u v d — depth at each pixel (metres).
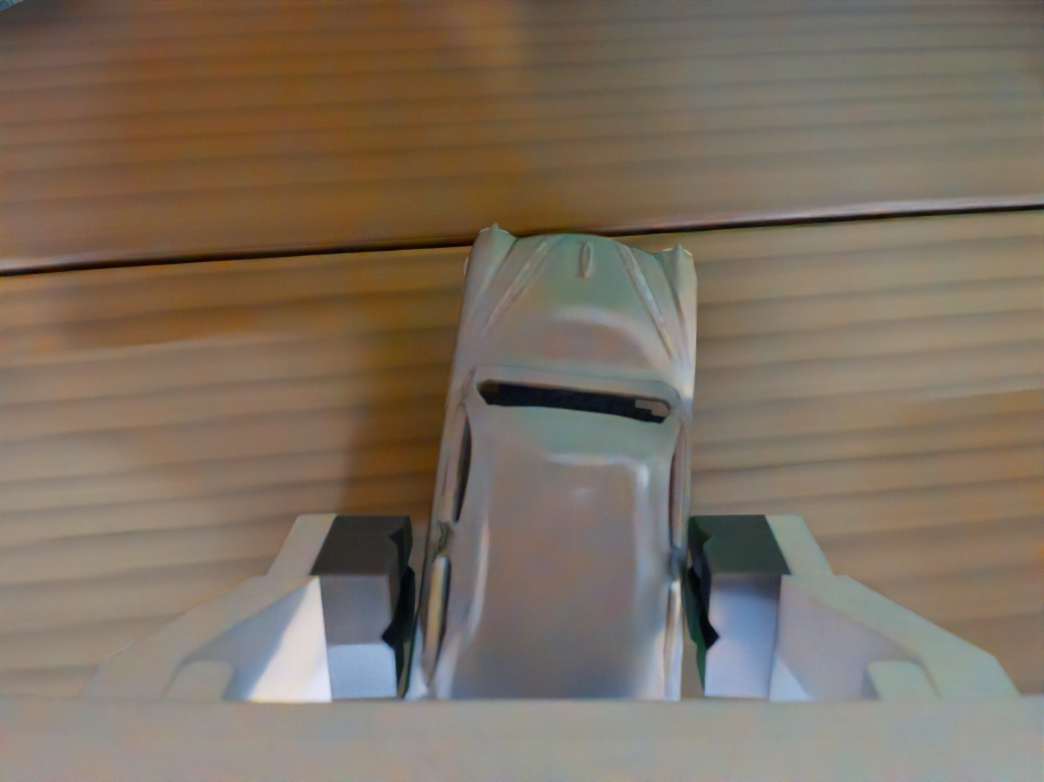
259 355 0.143
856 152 0.163
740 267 0.154
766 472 0.142
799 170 0.161
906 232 0.158
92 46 0.162
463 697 0.098
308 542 0.112
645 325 0.121
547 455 0.103
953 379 0.149
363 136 0.158
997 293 0.155
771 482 0.141
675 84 0.166
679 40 0.169
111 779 0.064
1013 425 0.147
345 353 0.144
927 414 0.146
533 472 0.102
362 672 0.110
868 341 0.150
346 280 0.149
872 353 0.149
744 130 0.163
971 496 0.142
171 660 0.088
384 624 0.108
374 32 0.166
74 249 0.148
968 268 0.156
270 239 0.151
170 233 0.150
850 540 0.139
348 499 0.137
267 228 0.151
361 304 0.147
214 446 0.138
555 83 0.164
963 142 0.165
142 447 0.138
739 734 0.068
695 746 0.067
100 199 0.151
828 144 0.163
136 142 0.155
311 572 0.106
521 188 0.156
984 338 0.152
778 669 0.108
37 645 0.127
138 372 0.141
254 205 0.152
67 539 0.132
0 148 0.154
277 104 0.159
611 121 0.162
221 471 0.137
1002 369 0.150
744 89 0.166
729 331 0.149
